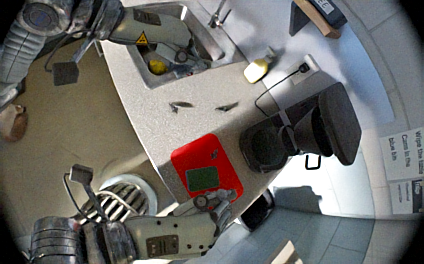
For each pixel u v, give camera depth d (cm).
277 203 105.1
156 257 13.5
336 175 53.9
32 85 82.4
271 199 103.7
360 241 36.4
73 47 110.1
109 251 9.9
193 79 52.1
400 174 27.2
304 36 40.7
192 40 20.0
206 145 46.9
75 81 10.2
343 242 42.8
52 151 84.3
